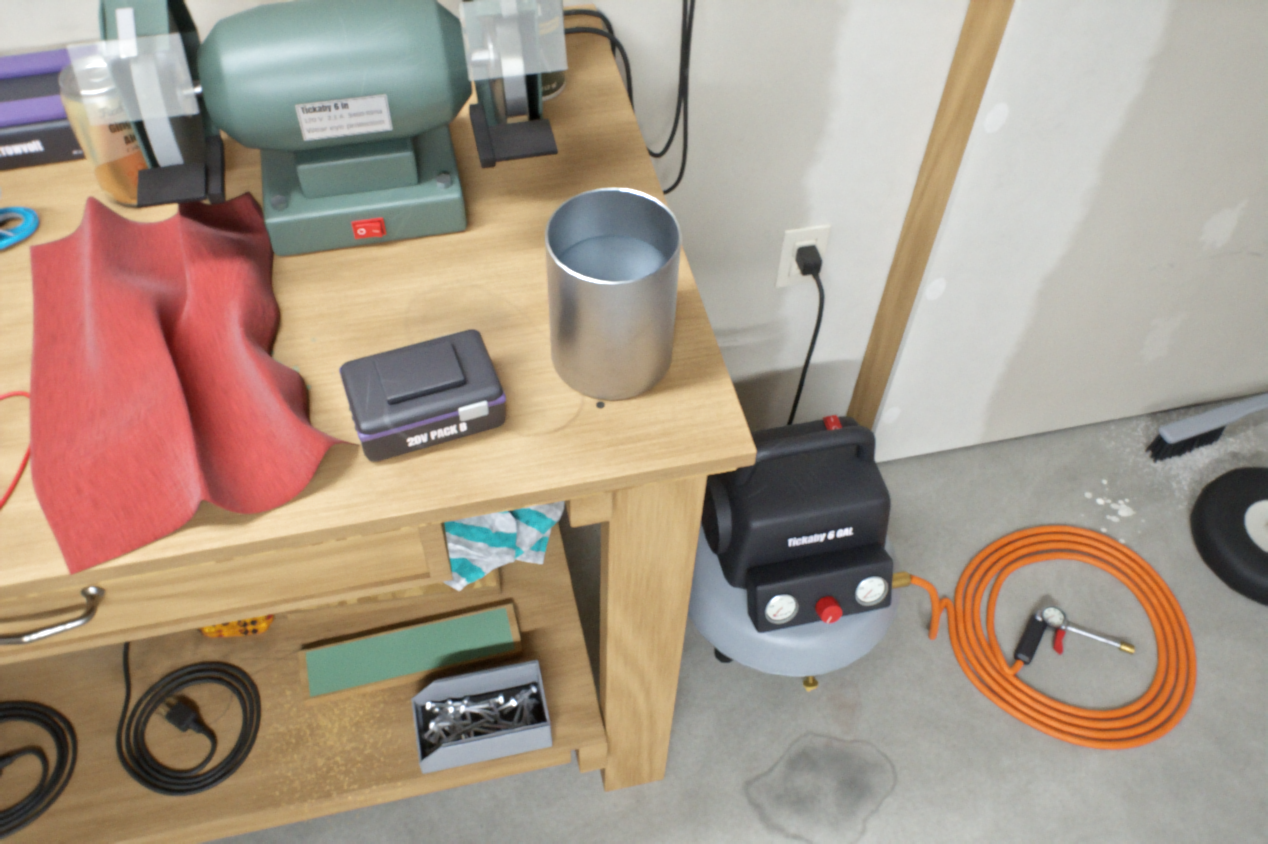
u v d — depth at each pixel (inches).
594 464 33.56
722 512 59.49
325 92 34.04
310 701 54.70
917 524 74.36
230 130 34.83
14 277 37.48
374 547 36.64
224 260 35.58
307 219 37.21
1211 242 65.27
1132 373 75.06
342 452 33.58
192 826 51.49
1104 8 49.50
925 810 63.02
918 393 70.99
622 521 39.78
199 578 35.74
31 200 39.72
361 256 38.49
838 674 67.81
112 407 33.64
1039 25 49.43
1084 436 79.11
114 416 33.37
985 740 65.57
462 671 56.36
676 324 37.00
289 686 55.65
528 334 36.57
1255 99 56.42
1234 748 65.67
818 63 53.45
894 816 62.78
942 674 67.99
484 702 54.53
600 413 34.71
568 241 33.89
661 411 34.82
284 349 35.92
